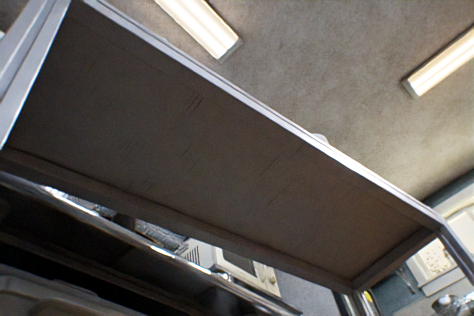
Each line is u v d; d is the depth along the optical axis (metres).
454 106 2.966
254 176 0.980
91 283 1.005
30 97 0.757
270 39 2.384
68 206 0.896
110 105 0.794
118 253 0.991
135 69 0.758
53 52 0.714
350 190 1.073
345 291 1.312
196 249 2.093
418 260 3.396
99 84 0.764
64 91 0.761
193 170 0.933
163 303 1.113
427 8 2.450
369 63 2.610
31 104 0.766
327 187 1.050
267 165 0.965
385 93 2.780
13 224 0.875
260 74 2.514
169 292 1.127
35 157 0.832
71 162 0.861
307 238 1.169
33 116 0.781
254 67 2.477
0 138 0.329
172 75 0.737
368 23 2.438
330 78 2.625
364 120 2.895
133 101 0.797
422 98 2.866
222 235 1.054
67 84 0.753
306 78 2.592
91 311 0.749
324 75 2.603
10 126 0.345
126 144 0.857
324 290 2.351
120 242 0.970
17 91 0.382
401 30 2.507
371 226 1.186
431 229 1.182
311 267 1.238
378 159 3.164
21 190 0.832
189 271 1.091
